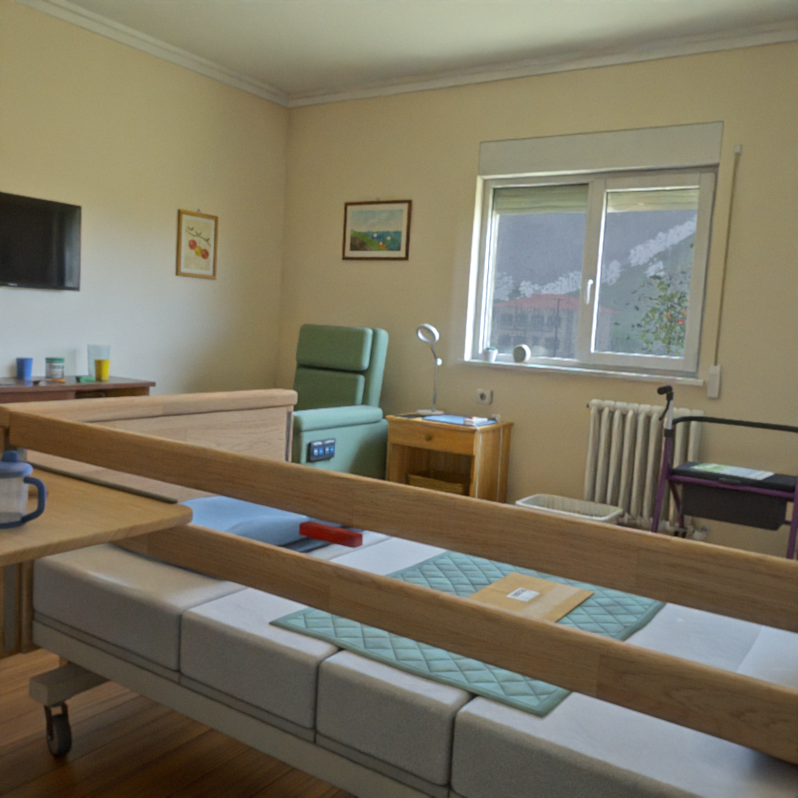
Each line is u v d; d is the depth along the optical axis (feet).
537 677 3.630
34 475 4.895
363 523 4.141
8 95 11.969
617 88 13.099
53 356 13.043
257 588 4.599
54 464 6.320
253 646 4.879
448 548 3.864
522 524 3.631
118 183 13.730
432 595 3.938
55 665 7.916
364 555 6.719
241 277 16.420
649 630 5.383
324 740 4.638
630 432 12.823
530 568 3.625
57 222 12.604
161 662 5.382
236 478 4.645
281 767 6.362
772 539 12.122
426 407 15.483
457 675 4.489
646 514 12.712
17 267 12.130
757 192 11.998
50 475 4.922
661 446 12.989
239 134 15.958
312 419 12.729
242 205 16.231
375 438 14.350
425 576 6.224
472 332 15.086
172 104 14.508
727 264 12.286
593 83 13.319
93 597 5.766
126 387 12.602
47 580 6.082
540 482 14.217
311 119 16.721
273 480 4.482
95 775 6.104
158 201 14.473
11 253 12.028
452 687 4.358
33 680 6.322
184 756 6.436
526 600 5.776
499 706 4.170
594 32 12.384
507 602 5.710
